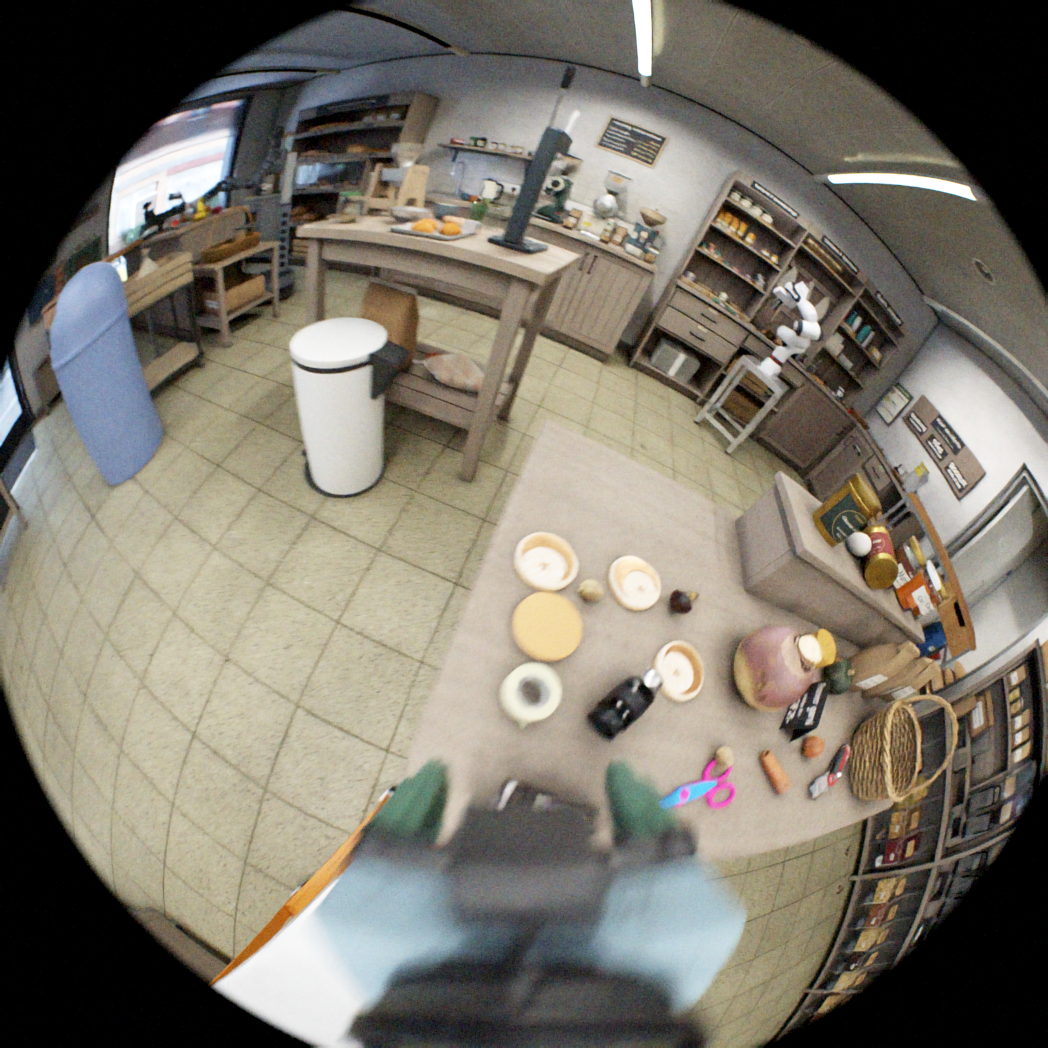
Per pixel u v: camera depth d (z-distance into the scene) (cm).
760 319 227.9
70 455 57.5
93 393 41.8
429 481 138.1
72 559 47.0
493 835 5.5
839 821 29.8
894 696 46.7
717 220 167.1
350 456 106.1
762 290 193.8
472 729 28.8
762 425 275.5
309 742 72.9
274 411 130.2
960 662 169.7
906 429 188.8
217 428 113.4
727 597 49.0
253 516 102.0
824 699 36.3
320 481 113.7
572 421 194.0
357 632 96.8
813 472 276.7
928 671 39.0
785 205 130.4
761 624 48.5
